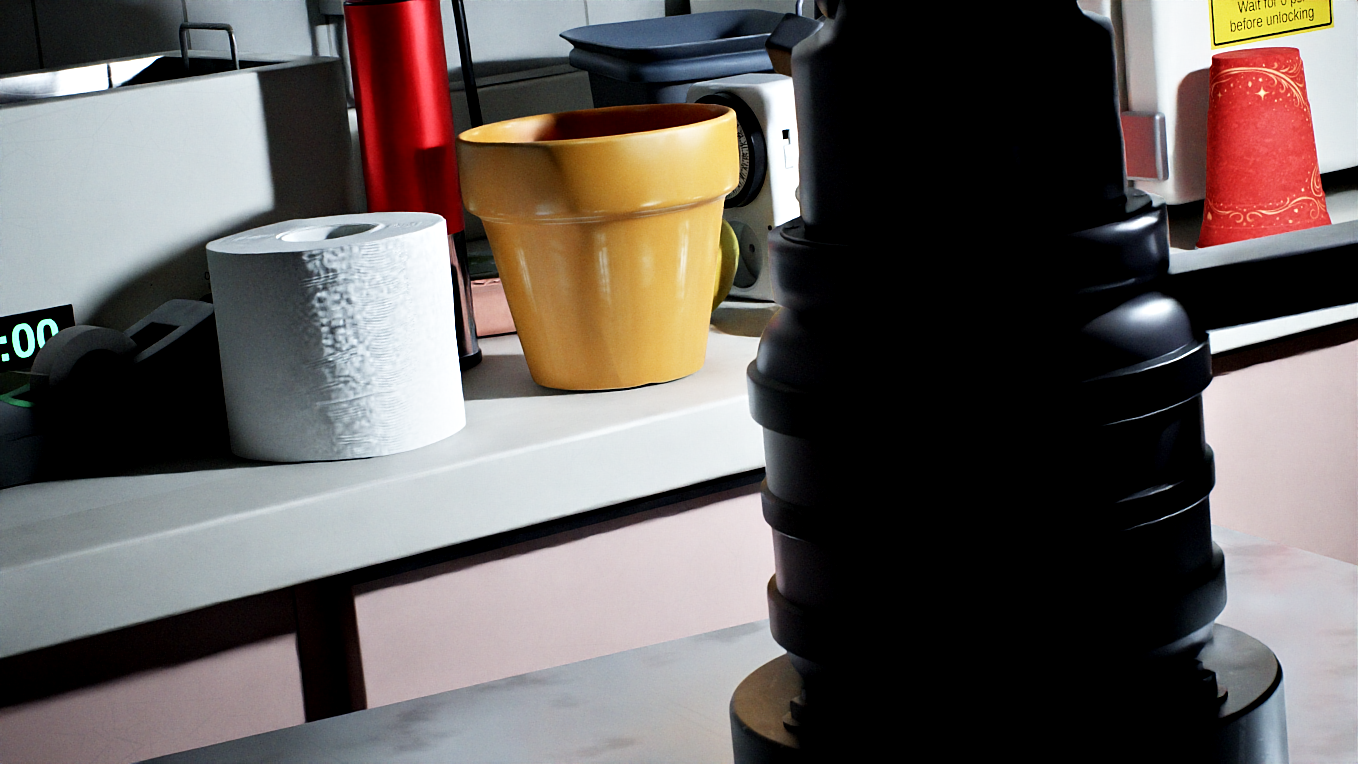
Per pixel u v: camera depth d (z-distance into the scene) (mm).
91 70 1862
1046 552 1126
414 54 1695
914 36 1124
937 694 1142
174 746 1479
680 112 1698
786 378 1156
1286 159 1833
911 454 1124
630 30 2107
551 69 2228
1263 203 1835
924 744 1148
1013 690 1136
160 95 1693
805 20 1638
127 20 2048
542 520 1532
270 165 1733
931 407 1114
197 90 1705
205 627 1481
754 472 1631
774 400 1158
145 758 1471
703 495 1610
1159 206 1163
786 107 1820
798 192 1740
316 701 1519
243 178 1725
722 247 1779
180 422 1590
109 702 1458
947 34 1124
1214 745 1140
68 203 1670
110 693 1458
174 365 1587
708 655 1453
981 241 1117
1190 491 1154
